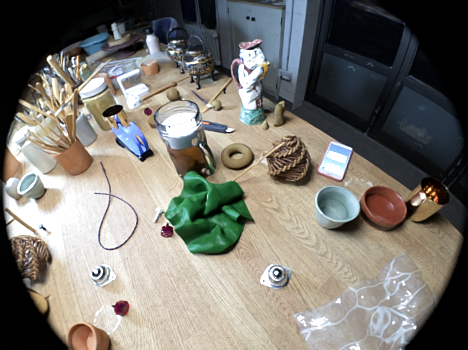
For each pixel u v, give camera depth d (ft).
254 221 1.641
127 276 1.431
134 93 2.967
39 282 1.395
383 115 4.994
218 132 2.348
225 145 2.207
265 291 1.327
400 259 1.364
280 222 1.621
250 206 1.727
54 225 1.724
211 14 7.133
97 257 1.527
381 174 1.839
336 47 5.037
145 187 1.926
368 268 1.355
